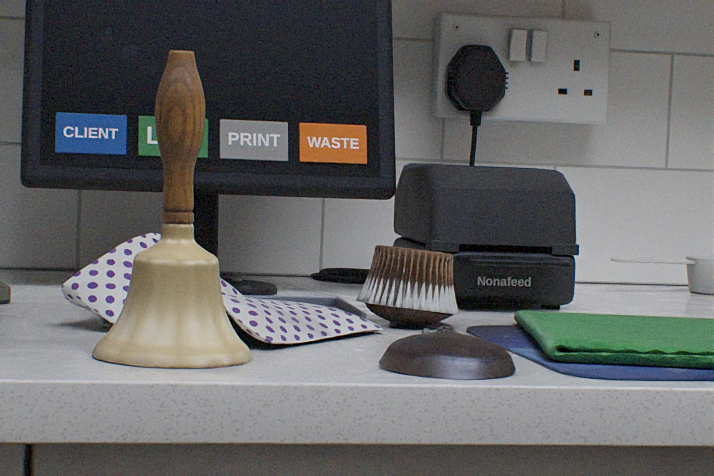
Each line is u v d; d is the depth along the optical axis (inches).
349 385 30.85
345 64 47.23
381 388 30.97
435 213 45.26
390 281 39.88
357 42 47.46
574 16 54.46
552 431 31.67
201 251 33.02
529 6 54.14
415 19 53.45
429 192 45.51
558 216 45.87
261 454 32.23
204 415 30.37
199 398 30.33
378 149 46.79
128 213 52.16
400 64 53.47
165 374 31.07
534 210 45.75
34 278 48.93
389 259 40.04
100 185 45.15
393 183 46.69
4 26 51.03
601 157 54.98
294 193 46.24
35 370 30.91
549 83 53.15
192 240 33.12
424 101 53.71
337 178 46.37
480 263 43.73
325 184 46.26
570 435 31.74
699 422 32.22
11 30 51.08
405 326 40.52
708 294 52.84
